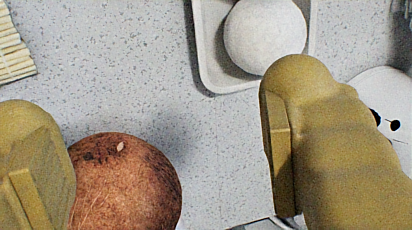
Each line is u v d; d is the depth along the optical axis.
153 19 0.344
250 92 0.414
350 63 0.433
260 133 0.446
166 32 0.354
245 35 0.312
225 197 0.481
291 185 0.123
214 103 0.407
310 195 0.098
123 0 0.329
